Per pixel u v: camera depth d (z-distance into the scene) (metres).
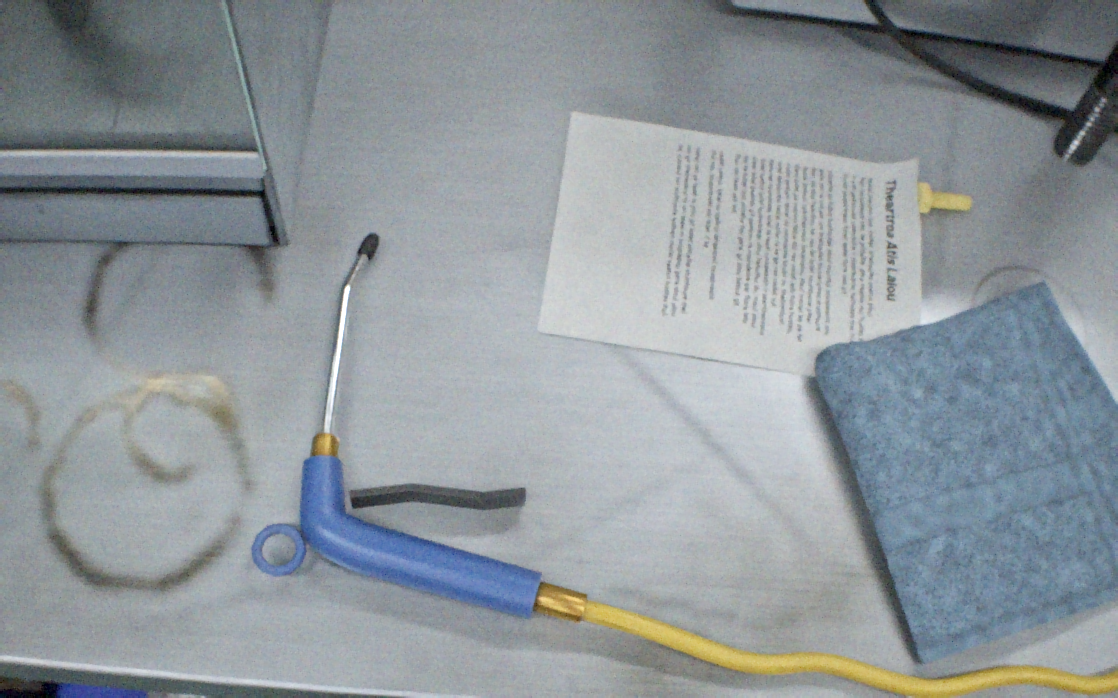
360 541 0.563
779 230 0.653
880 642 0.577
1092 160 0.681
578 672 0.569
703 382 0.621
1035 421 0.601
